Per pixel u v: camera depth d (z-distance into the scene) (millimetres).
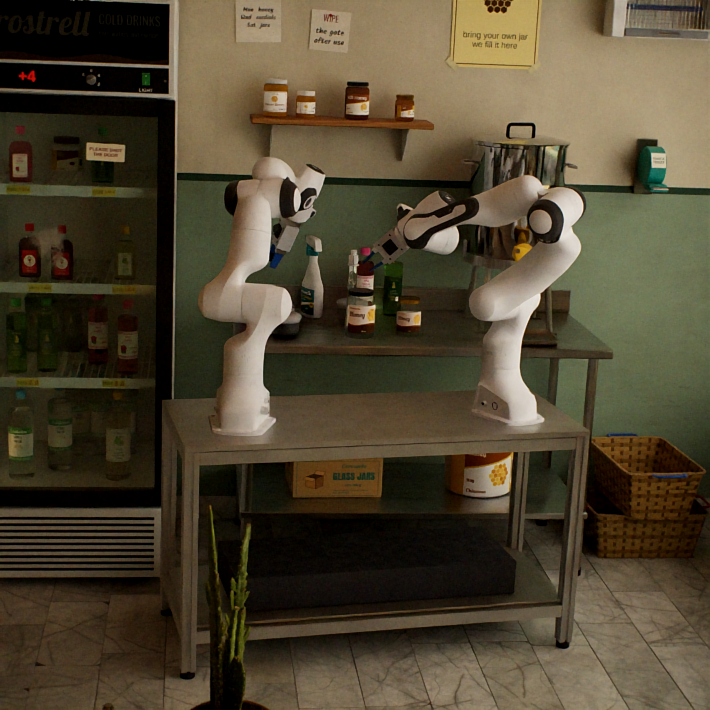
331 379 4907
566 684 3852
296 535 4859
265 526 4930
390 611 3916
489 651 4033
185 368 4844
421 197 4782
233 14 4571
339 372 4904
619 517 4708
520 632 4165
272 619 3833
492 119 4742
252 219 3783
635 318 4967
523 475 4362
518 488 4368
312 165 4359
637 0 4681
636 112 4786
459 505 4574
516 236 4470
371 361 4906
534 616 4017
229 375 3808
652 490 4641
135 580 4423
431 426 3894
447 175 4773
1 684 3719
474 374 4957
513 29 4672
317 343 4319
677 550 4784
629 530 4734
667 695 3814
